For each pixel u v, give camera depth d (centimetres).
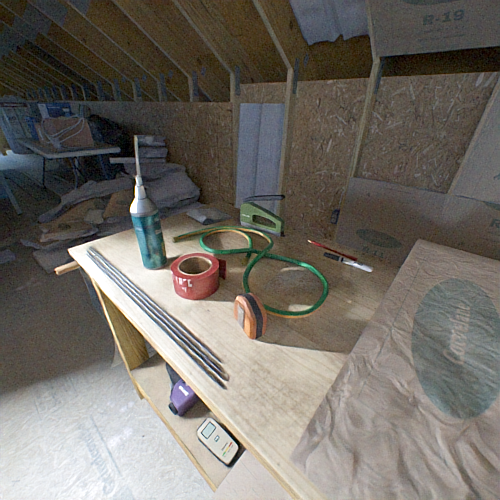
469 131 134.8
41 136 277.5
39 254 203.1
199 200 311.1
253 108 214.8
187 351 44.1
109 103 371.8
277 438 32.8
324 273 65.9
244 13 175.4
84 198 253.2
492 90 123.9
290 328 49.2
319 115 184.3
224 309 53.4
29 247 228.0
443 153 145.4
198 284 53.8
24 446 96.2
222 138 245.2
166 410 87.5
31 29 312.4
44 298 169.1
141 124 334.5
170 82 290.2
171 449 96.3
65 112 300.4
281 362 42.6
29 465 91.2
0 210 303.8
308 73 192.6
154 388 94.2
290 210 234.8
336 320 51.3
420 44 124.4
